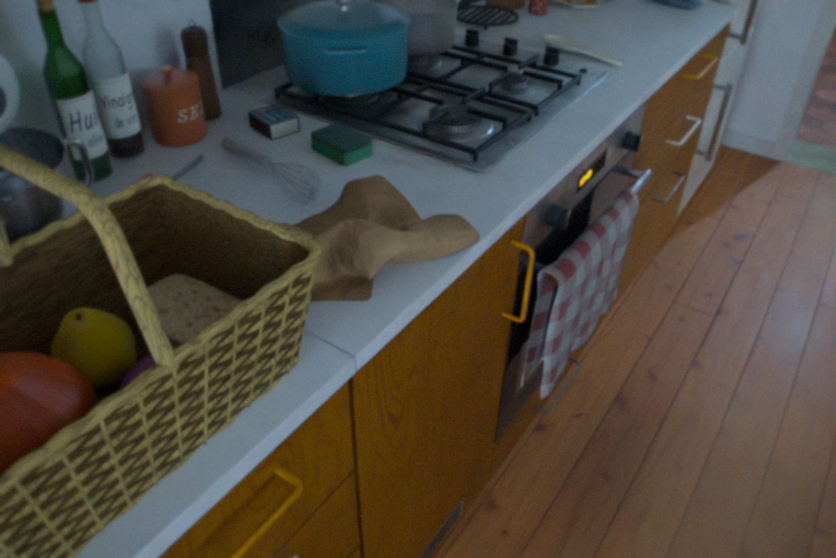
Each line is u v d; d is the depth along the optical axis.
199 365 0.577
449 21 1.395
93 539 0.571
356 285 0.859
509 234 1.056
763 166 3.014
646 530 1.545
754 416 1.826
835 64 4.175
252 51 1.405
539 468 1.683
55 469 0.482
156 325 0.518
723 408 1.849
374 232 0.829
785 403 1.865
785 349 2.044
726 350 2.037
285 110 1.222
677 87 1.694
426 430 1.062
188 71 1.154
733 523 1.560
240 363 0.634
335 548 0.931
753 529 1.546
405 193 1.049
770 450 1.733
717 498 1.615
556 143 1.199
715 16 1.882
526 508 1.590
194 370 0.574
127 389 0.511
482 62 1.398
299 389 0.717
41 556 0.518
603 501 1.607
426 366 0.967
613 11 1.888
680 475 1.669
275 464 0.716
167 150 1.155
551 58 1.488
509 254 1.089
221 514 0.663
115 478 0.553
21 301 0.677
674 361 1.996
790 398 1.880
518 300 1.216
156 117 1.132
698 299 2.234
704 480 1.657
